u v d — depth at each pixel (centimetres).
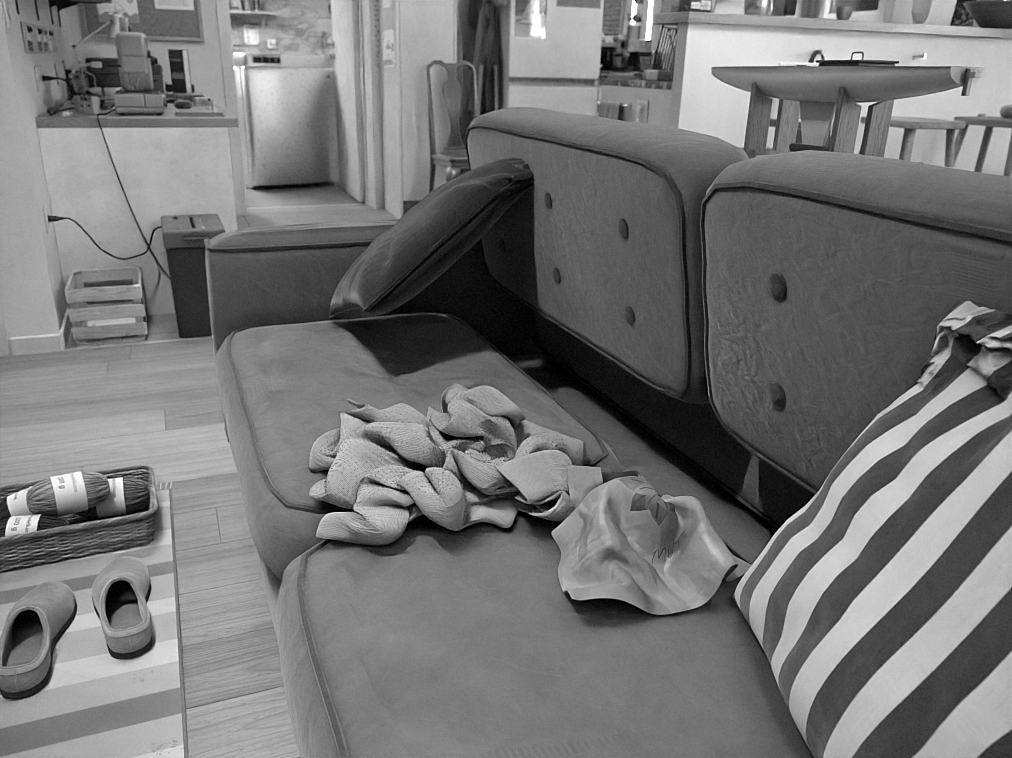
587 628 84.2
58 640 143.4
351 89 570.5
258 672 138.5
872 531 65.2
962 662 53.4
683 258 112.3
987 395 65.7
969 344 68.2
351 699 74.7
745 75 152.1
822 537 71.3
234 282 177.2
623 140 121.9
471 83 518.3
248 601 156.4
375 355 159.9
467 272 196.2
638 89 375.2
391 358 158.5
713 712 74.3
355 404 119.9
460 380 148.0
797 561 72.2
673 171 110.0
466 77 557.3
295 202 583.8
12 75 252.1
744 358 104.7
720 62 346.6
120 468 186.0
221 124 310.9
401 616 85.7
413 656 79.1
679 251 112.2
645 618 85.9
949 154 349.3
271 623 150.6
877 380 83.9
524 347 209.1
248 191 625.2
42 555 166.5
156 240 316.5
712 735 71.8
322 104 635.5
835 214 83.1
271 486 111.4
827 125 141.7
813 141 145.1
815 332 90.7
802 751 69.6
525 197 157.6
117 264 314.3
